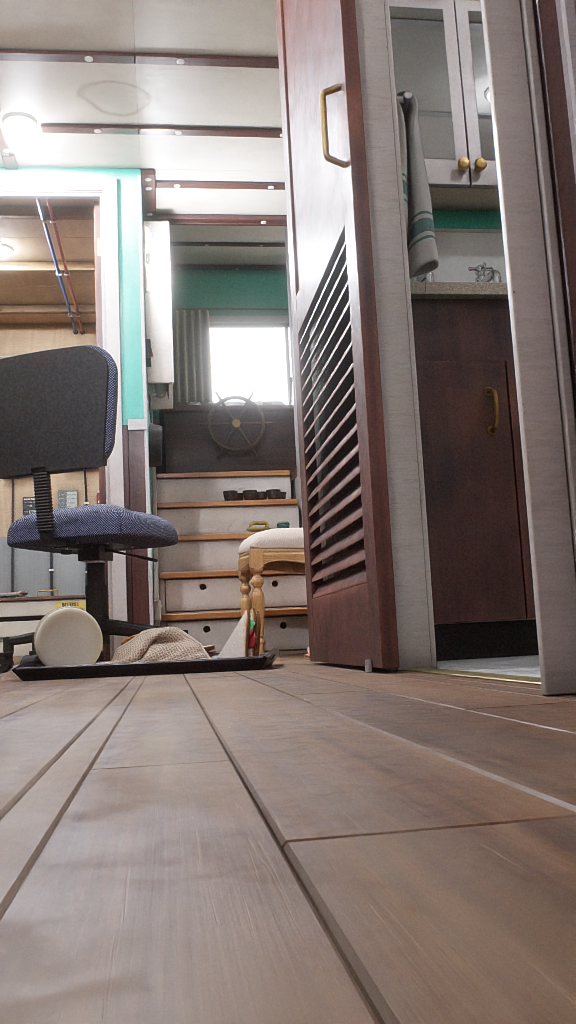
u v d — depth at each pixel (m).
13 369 2.798
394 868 0.264
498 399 2.096
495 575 2.038
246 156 3.712
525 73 0.957
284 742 0.603
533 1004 0.162
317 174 2.055
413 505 1.687
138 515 2.879
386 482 1.599
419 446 1.709
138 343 3.662
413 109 1.905
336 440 2.149
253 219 4.228
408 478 1.693
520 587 2.042
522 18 0.967
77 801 0.406
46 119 3.367
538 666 1.499
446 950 0.193
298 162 2.314
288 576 4.165
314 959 0.191
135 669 2.079
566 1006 0.161
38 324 5.493
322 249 1.982
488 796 0.370
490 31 0.959
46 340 5.487
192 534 4.597
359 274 1.645
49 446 2.754
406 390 1.716
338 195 1.793
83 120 3.388
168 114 3.382
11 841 0.327
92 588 2.980
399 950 0.195
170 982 0.182
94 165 3.716
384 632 1.563
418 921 0.214
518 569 2.047
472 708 0.781
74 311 5.210
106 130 3.443
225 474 4.875
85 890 0.255
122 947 0.205
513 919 0.211
